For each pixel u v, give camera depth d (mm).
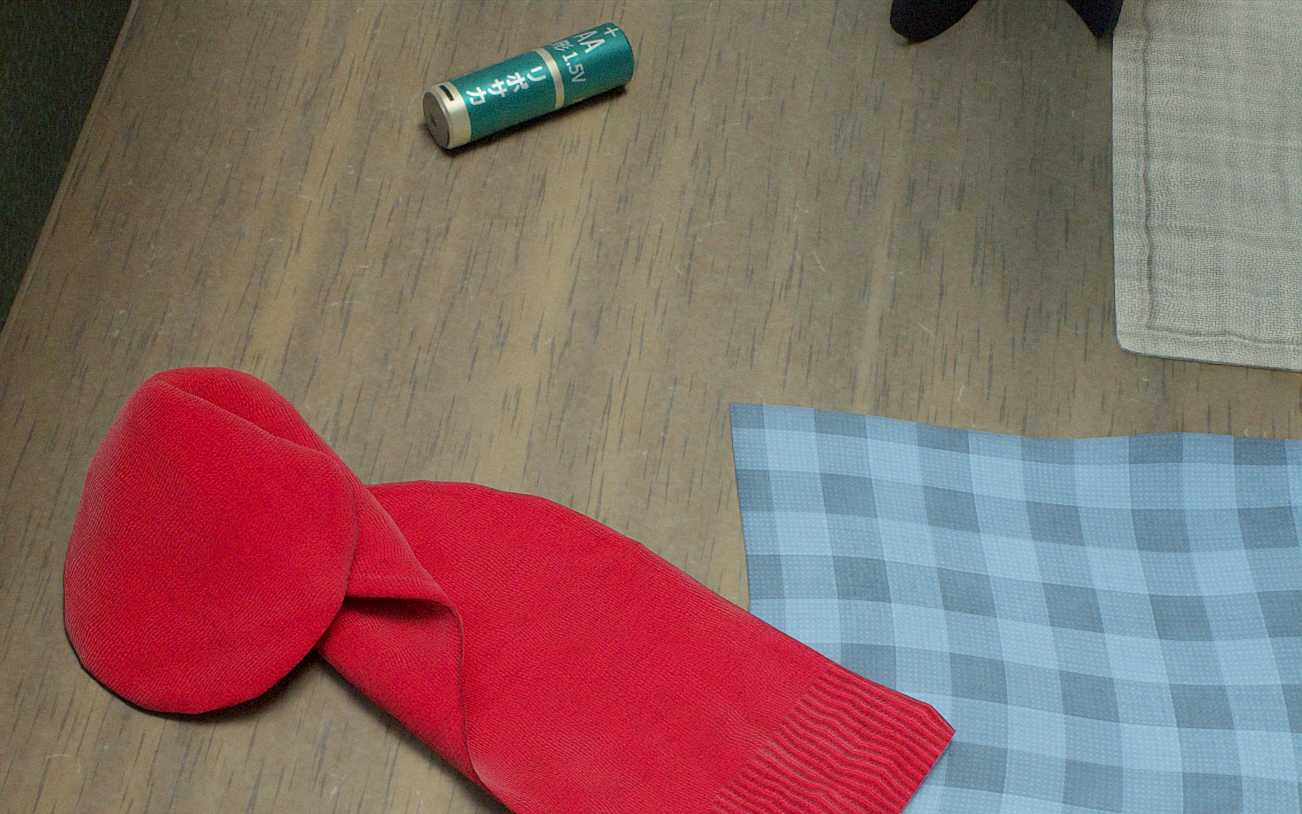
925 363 536
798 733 473
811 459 517
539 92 564
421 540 498
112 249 545
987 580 500
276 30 589
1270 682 485
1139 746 477
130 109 571
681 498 510
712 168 568
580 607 490
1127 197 567
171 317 534
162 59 581
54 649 481
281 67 582
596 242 553
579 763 467
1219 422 529
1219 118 583
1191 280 552
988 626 494
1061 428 526
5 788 462
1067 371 536
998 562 503
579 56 567
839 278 550
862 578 499
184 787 464
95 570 480
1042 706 483
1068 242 559
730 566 500
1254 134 581
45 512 501
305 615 469
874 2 605
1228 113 584
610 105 579
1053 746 477
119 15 644
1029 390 532
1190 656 490
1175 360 539
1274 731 478
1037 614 496
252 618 472
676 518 507
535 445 517
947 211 563
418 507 503
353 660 472
